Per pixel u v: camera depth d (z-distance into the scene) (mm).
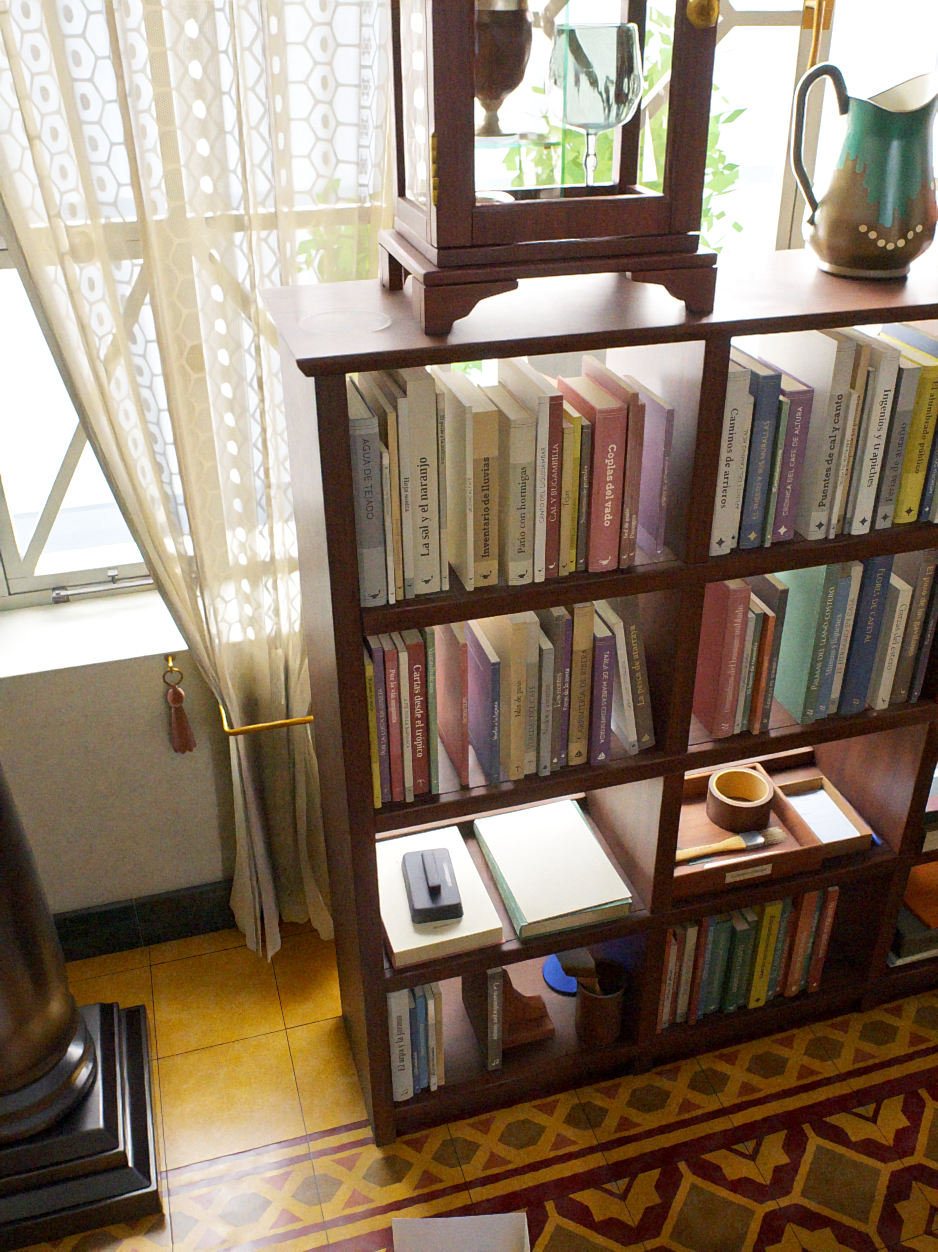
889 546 1329
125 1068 1613
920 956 1782
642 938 1562
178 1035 1753
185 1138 1596
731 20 1672
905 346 1325
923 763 1538
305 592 1362
